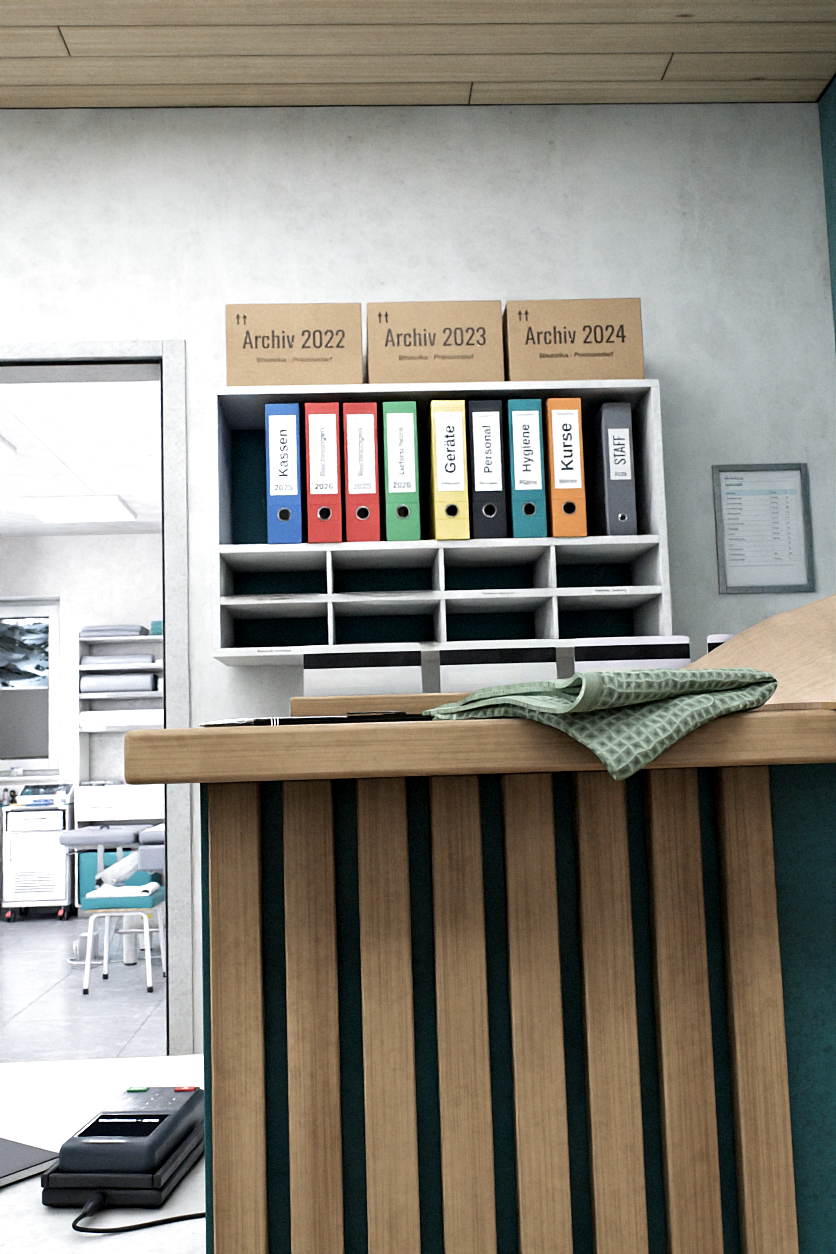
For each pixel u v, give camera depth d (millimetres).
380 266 3054
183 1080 1277
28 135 3054
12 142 3050
